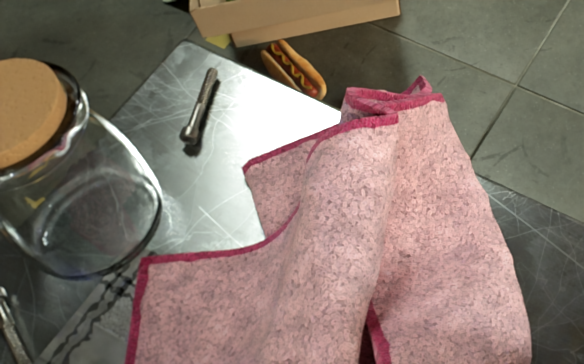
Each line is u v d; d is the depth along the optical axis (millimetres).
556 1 1629
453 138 432
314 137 436
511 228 415
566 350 382
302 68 1501
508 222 417
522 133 1470
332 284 329
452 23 1606
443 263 392
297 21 1566
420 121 412
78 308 398
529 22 1603
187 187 432
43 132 334
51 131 338
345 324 322
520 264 405
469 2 1633
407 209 409
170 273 397
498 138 1465
